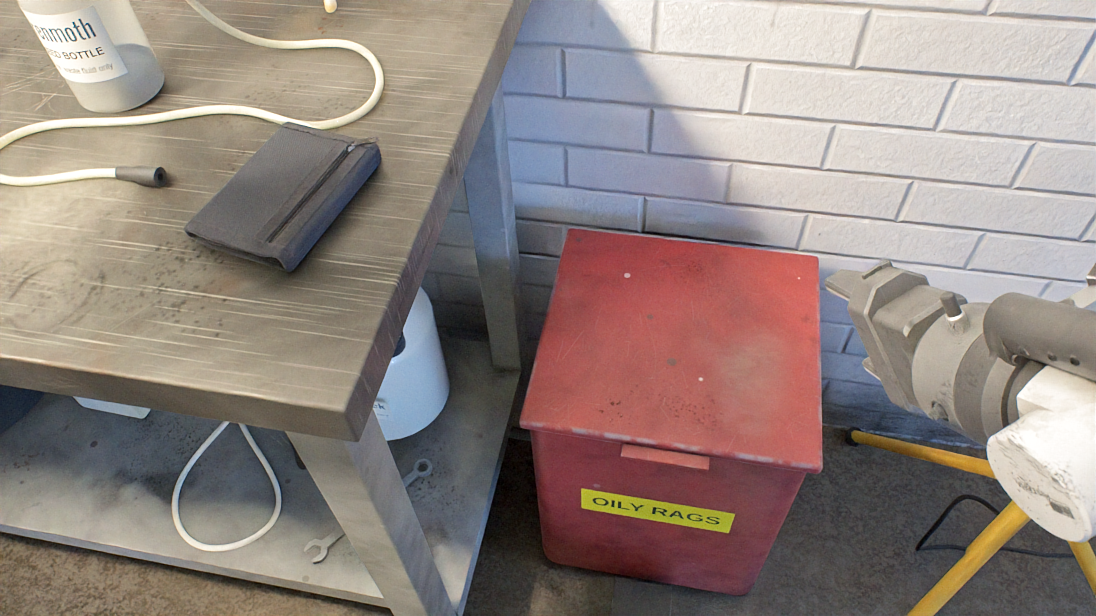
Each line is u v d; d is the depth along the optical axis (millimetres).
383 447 687
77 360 493
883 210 1040
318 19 727
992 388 460
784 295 1030
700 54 916
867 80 899
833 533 1332
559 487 1055
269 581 1142
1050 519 417
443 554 1130
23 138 635
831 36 867
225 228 531
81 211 578
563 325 1014
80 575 1341
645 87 965
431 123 625
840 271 651
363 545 774
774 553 1314
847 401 1384
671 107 980
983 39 836
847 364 1304
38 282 536
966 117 911
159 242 555
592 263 1079
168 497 1204
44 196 590
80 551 1367
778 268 1059
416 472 1202
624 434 912
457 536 1146
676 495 1006
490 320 1227
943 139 939
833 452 1425
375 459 671
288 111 642
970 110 903
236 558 1139
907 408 599
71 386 510
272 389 473
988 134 922
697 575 1197
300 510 1181
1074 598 1249
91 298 525
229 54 697
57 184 598
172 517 1183
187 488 1212
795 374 953
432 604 929
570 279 1062
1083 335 396
